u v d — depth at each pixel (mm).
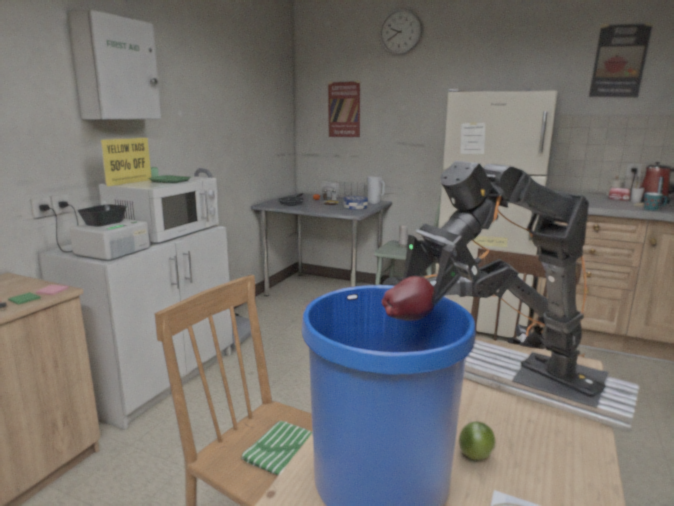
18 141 2003
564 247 991
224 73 3151
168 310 1284
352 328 949
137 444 2098
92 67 2141
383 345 971
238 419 2276
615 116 3082
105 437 2141
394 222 3902
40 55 2042
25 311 1649
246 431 1489
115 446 2084
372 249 4045
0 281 1915
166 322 1277
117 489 1846
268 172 3781
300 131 4053
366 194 3944
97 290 2029
